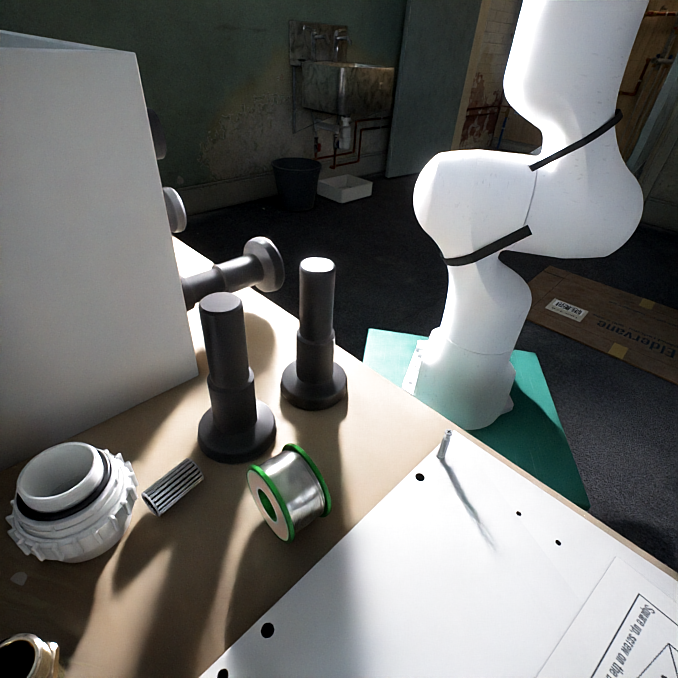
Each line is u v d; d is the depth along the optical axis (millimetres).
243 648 244
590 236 445
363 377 471
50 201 283
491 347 556
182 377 442
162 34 1830
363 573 282
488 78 3799
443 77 2961
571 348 1481
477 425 635
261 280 529
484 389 603
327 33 2398
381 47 2741
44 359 330
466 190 452
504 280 522
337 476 363
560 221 442
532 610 269
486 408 626
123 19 1708
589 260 2124
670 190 2519
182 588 284
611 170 419
